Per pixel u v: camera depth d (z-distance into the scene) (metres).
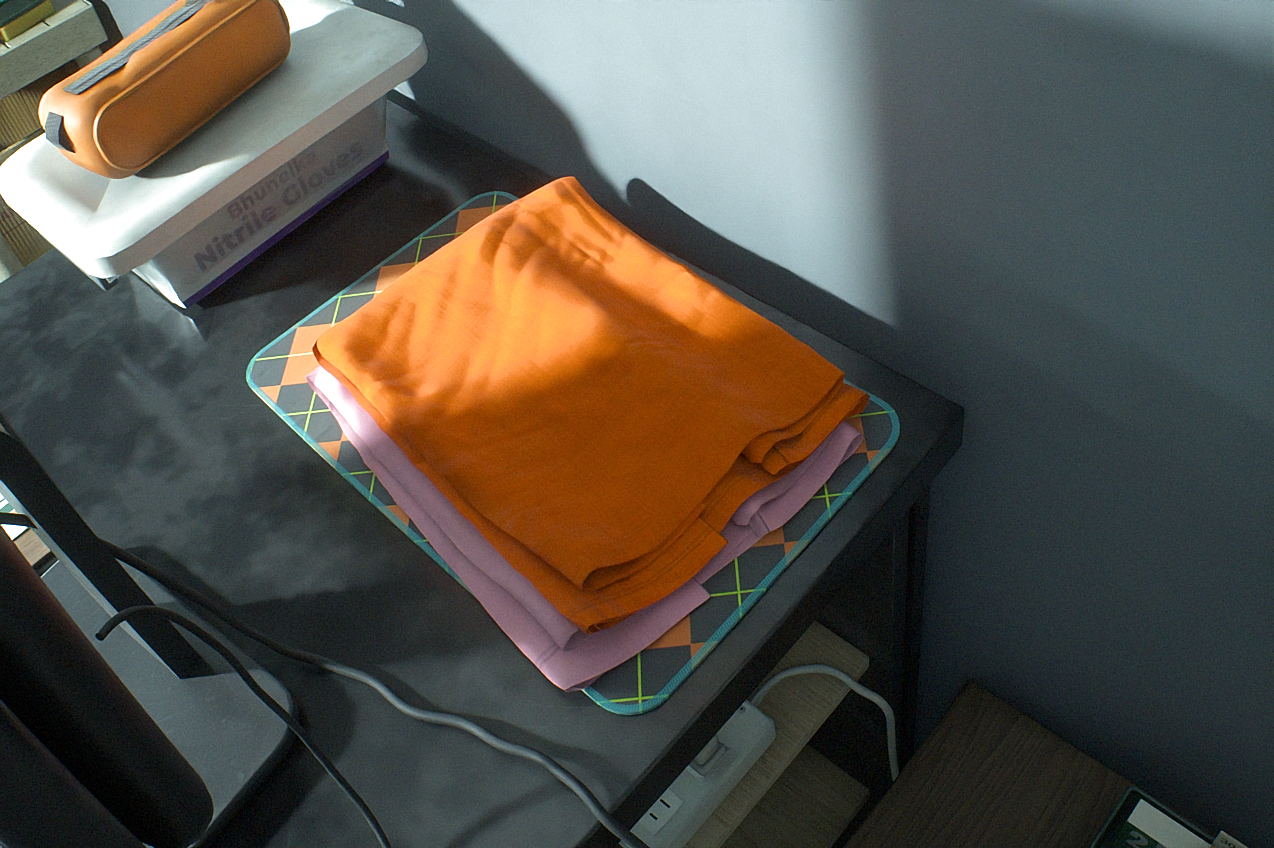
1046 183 0.533
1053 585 0.735
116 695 0.307
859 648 0.864
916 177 0.594
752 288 0.773
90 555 0.468
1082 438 0.626
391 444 0.645
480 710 0.529
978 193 0.569
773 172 0.678
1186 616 0.655
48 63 1.531
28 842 0.230
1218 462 0.561
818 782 1.073
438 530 0.605
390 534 0.614
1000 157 0.544
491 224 0.740
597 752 0.509
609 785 0.496
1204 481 0.576
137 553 0.614
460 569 0.585
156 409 0.702
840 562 0.586
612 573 0.555
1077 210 0.529
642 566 0.567
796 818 1.047
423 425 0.641
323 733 0.524
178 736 0.512
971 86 0.529
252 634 0.543
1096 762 0.785
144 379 0.725
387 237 0.817
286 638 0.566
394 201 0.849
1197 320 0.516
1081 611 0.730
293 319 0.758
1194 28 0.429
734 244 0.755
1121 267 0.531
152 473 0.660
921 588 0.810
